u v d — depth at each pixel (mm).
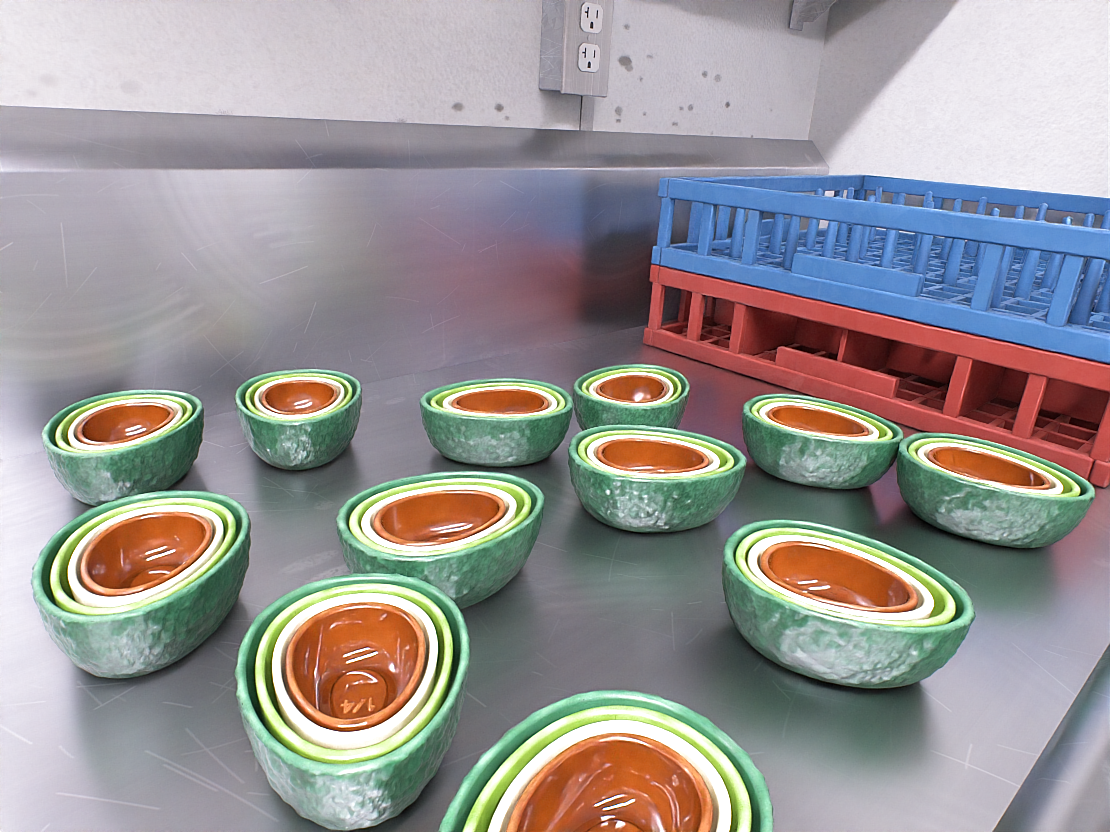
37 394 565
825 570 422
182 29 601
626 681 376
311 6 662
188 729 332
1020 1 1011
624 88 946
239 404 561
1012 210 1070
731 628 420
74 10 551
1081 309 658
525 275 860
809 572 425
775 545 418
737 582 384
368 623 351
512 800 255
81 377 581
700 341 891
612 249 945
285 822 292
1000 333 649
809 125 1256
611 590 448
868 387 747
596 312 961
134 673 348
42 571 358
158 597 344
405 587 361
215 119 623
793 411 633
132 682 357
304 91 681
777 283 793
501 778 260
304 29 664
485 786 256
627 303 997
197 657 375
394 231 728
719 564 481
